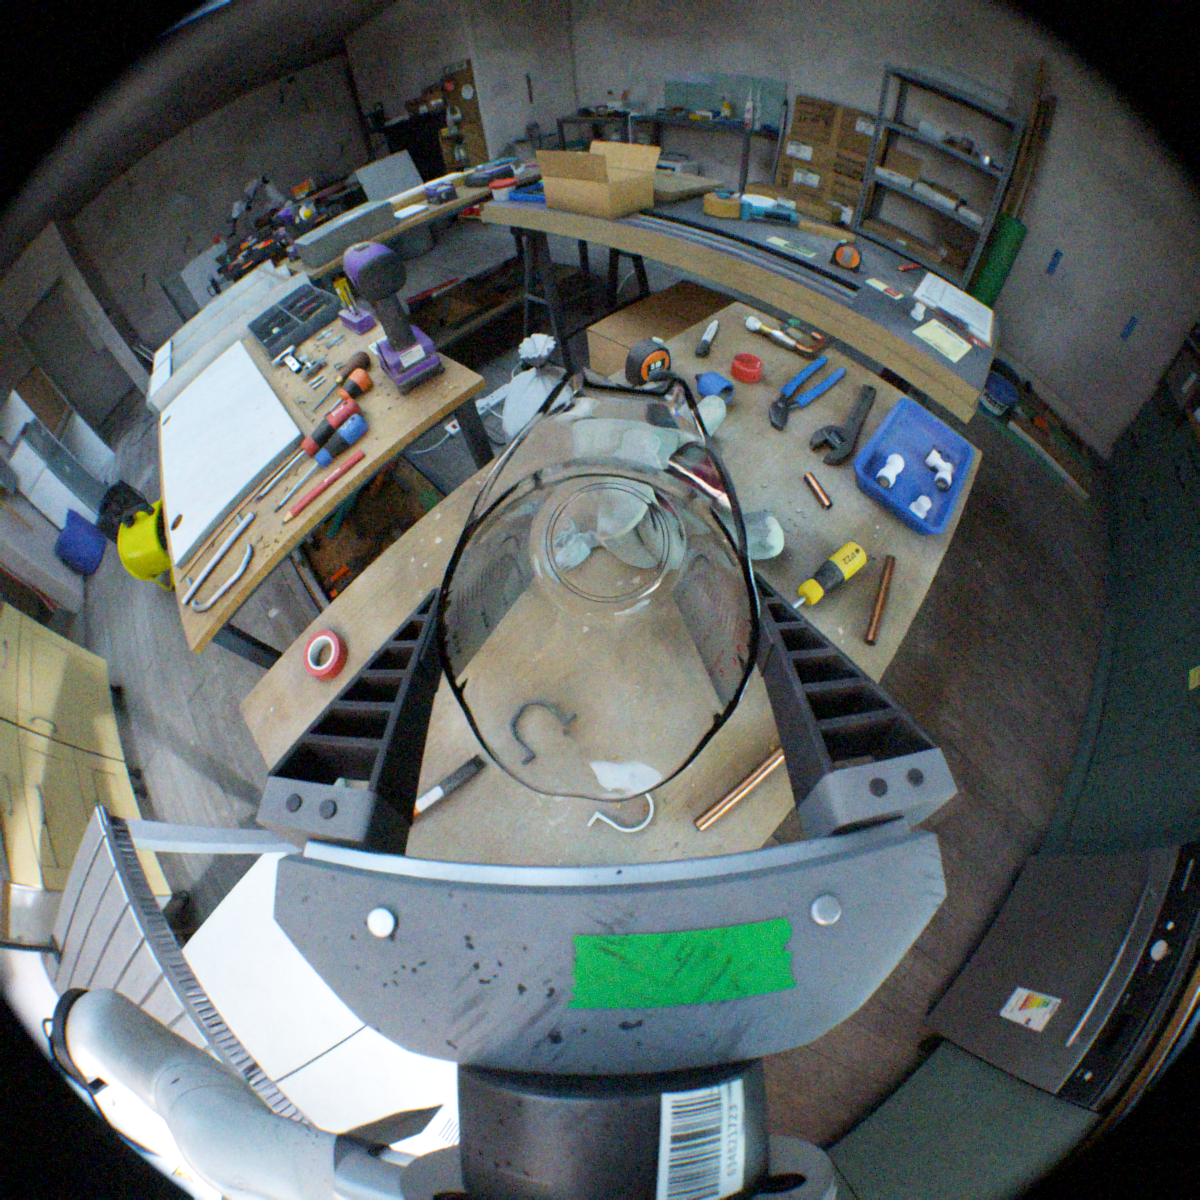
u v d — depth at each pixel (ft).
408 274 7.903
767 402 2.114
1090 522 4.501
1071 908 1.582
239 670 4.129
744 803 1.374
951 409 2.104
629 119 5.898
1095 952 1.010
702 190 3.117
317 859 0.221
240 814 3.433
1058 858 2.143
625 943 0.192
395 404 1.876
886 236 5.304
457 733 1.511
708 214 2.879
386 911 0.197
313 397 1.999
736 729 1.479
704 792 1.399
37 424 3.036
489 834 1.364
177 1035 0.255
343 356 2.148
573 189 2.734
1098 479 4.909
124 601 4.709
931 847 0.213
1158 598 2.495
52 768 1.727
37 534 3.515
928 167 3.952
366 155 10.031
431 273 7.749
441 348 4.997
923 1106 1.232
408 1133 1.327
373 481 4.066
